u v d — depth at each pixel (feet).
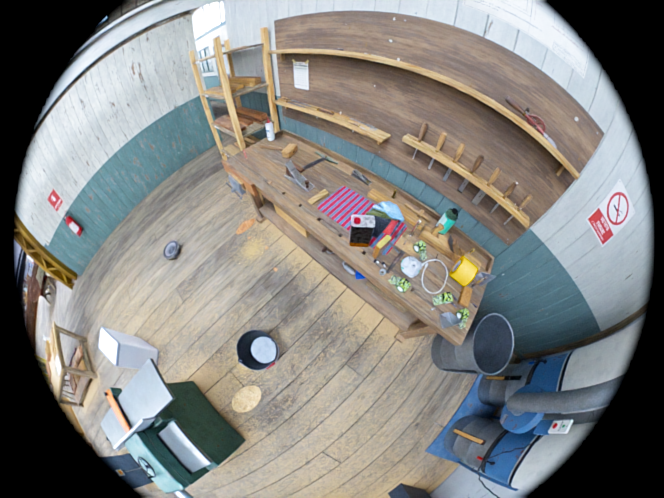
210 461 1.398
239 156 4.742
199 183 8.200
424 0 1.011
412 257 3.194
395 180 4.283
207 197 7.692
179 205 7.463
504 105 1.591
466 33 1.129
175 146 7.882
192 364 4.264
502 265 3.391
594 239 1.192
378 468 2.847
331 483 2.524
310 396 4.205
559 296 2.288
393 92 2.729
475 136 2.300
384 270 3.134
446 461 2.631
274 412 3.861
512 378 2.864
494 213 2.879
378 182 4.486
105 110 2.912
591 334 1.346
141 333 4.379
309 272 6.114
